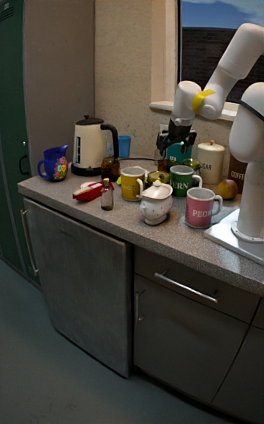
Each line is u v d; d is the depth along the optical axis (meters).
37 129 1.274
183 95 0.787
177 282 0.804
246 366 0.810
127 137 1.416
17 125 1.282
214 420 1.061
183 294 0.862
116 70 1.349
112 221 0.883
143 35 1.172
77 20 1.195
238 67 0.641
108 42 1.300
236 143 0.621
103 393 1.228
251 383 0.823
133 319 1.123
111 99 1.446
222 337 0.829
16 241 1.775
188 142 1.001
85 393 1.222
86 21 1.240
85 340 1.349
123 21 1.193
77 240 1.025
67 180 1.169
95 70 1.427
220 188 0.993
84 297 1.162
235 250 0.738
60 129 1.386
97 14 1.255
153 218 0.842
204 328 0.863
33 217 1.169
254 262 0.699
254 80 4.040
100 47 1.342
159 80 1.309
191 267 0.749
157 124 1.343
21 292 1.848
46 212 1.086
